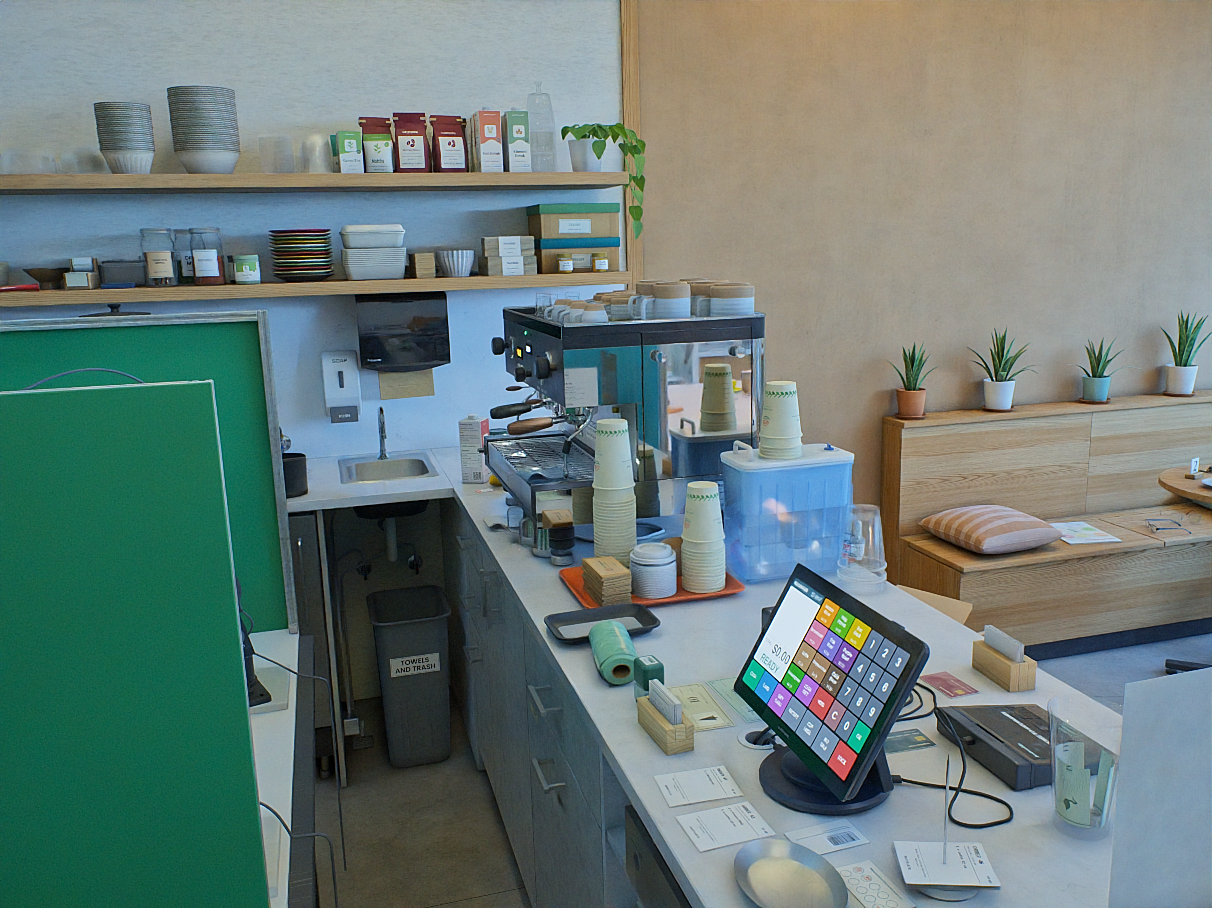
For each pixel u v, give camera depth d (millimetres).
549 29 3481
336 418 3422
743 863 1149
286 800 1552
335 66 3312
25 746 966
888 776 1256
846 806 1253
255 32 3227
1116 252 4316
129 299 3000
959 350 4190
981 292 4167
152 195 3233
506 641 2418
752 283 3872
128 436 939
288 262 3143
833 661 1276
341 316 3456
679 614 1948
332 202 3389
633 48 3560
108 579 958
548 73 3508
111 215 3211
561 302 2468
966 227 4089
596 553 2130
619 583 1973
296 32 3260
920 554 3959
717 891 1118
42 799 980
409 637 3142
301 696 1919
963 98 3975
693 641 1815
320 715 3069
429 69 3395
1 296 2906
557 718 1897
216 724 1013
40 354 2015
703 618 1924
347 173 3105
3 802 971
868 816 1254
